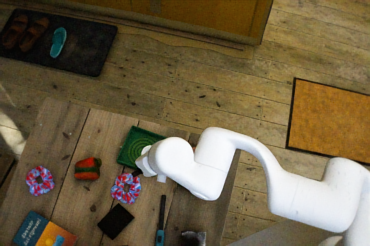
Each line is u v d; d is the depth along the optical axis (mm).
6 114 2353
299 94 2449
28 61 2484
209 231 1367
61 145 1483
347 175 758
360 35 2677
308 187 757
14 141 2282
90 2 2582
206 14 2431
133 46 2575
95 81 2467
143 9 2524
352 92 2467
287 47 2606
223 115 2388
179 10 2453
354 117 2394
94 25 2630
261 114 2399
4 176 1727
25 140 2287
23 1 2722
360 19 2739
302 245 1349
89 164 1378
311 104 2422
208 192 798
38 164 1448
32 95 2411
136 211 1389
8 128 2316
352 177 756
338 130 2354
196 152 826
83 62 2510
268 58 2565
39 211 1375
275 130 2356
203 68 2519
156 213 1389
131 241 1345
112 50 2559
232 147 822
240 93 2458
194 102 2419
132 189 1402
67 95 2417
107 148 1483
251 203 2172
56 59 2512
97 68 2493
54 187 1414
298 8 2752
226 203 1410
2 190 1695
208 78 2490
